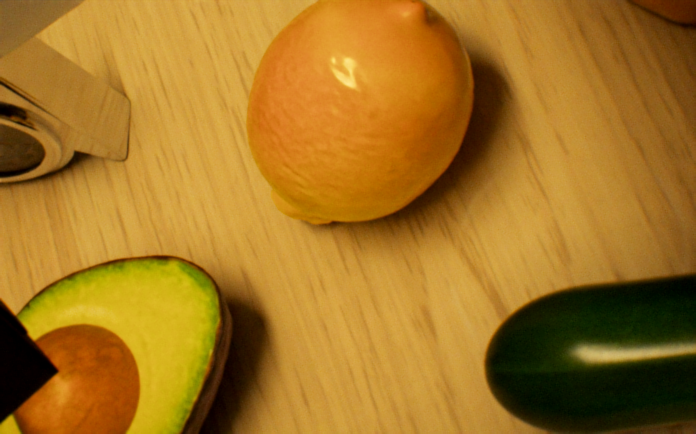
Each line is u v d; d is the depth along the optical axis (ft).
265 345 1.350
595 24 1.310
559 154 1.279
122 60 1.566
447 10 1.393
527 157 1.294
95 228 1.498
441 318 1.275
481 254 1.280
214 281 1.275
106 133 1.485
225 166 1.449
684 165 1.217
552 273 1.240
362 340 1.304
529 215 1.272
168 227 1.455
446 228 1.307
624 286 1.095
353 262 1.339
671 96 1.247
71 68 1.454
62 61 1.442
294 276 1.364
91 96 1.475
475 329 1.255
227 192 1.436
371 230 1.343
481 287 1.268
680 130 1.231
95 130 1.468
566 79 1.304
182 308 1.279
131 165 1.507
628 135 1.253
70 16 1.628
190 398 1.240
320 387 1.306
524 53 1.335
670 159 1.225
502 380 1.112
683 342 1.037
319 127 1.183
